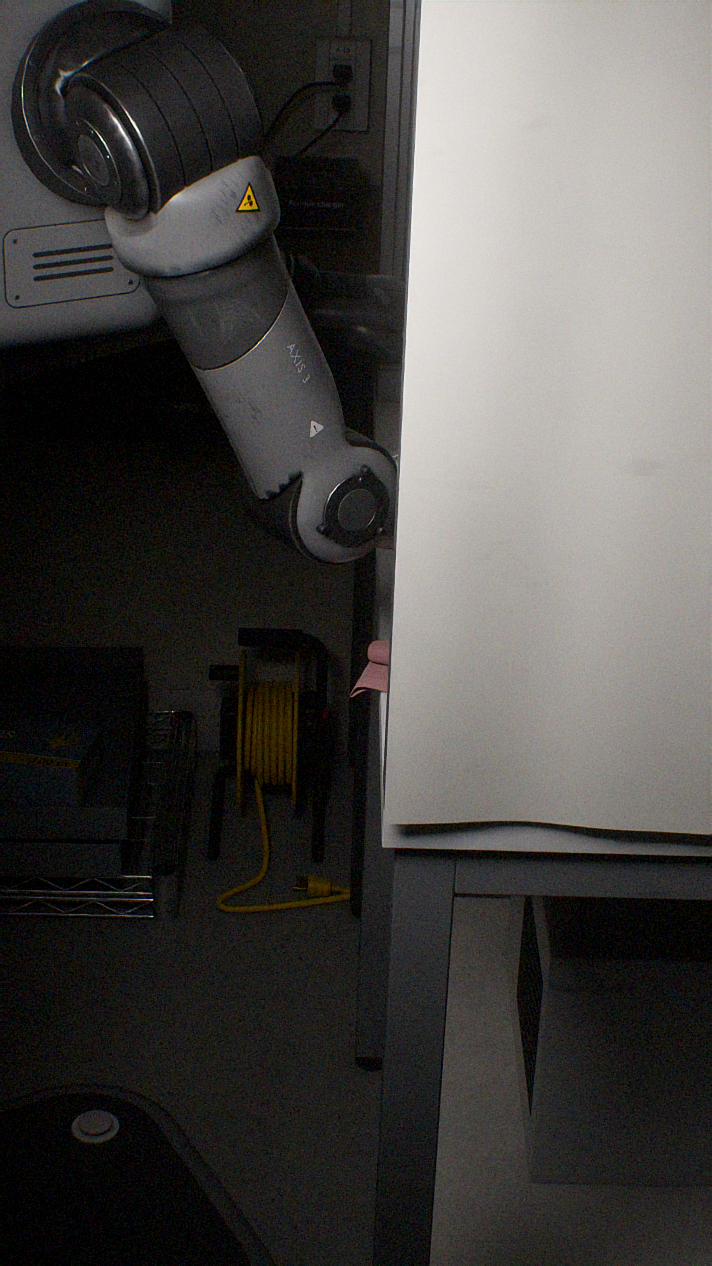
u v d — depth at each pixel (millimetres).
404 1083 1522
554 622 1328
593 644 1333
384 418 2057
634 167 1192
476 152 1181
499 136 1177
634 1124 1992
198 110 1215
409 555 1298
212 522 3036
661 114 1177
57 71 1253
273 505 1403
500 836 1410
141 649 3121
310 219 2552
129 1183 1980
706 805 1380
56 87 1253
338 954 2741
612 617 1323
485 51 1155
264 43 2716
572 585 1315
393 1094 1527
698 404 1256
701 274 1220
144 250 1257
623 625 1324
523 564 1307
